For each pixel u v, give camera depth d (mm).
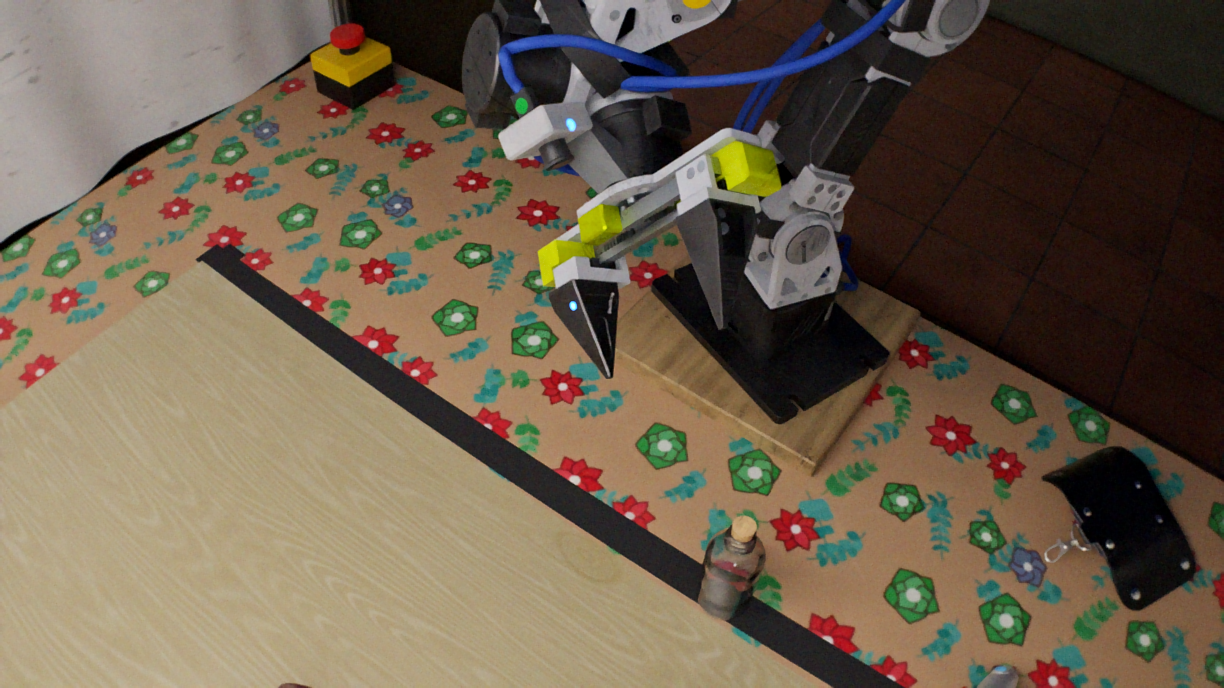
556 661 587
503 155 963
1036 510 678
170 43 916
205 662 570
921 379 768
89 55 855
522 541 649
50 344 759
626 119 504
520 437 714
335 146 968
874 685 580
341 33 986
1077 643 598
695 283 800
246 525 646
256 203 899
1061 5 2902
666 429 724
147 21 879
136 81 916
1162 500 661
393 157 956
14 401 711
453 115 1012
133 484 663
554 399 741
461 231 877
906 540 659
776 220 644
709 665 588
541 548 646
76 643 568
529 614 610
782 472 699
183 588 607
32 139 821
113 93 904
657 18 471
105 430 697
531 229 882
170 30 906
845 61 596
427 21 1978
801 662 592
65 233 863
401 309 804
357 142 973
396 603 611
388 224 882
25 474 661
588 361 770
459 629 600
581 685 576
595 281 537
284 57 1063
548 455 704
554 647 594
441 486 679
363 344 774
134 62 900
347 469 685
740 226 464
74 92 853
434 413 727
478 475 687
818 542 657
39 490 652
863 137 610
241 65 1005
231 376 742
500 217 893
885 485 693
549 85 493
